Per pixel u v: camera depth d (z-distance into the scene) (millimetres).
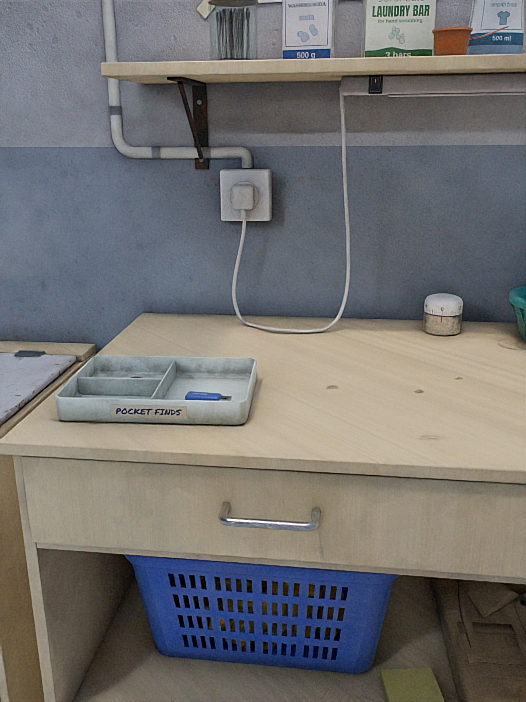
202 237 1242
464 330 1170
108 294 1301
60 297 1315
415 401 873
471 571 750
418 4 991
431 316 1137
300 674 1012
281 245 1228
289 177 1189
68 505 792
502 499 718
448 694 976
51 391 1143
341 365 1005
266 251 1235
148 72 974
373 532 751
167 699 971
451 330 1134
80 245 1277
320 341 1117
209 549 786
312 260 1229
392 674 996
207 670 1021
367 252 1212
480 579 770
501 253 1182
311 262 1230
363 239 1205
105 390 887
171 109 1179
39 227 1277
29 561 845
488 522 729
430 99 1121
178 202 1228
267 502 756
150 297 1291
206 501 766
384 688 979
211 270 1259
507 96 1104
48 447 764
